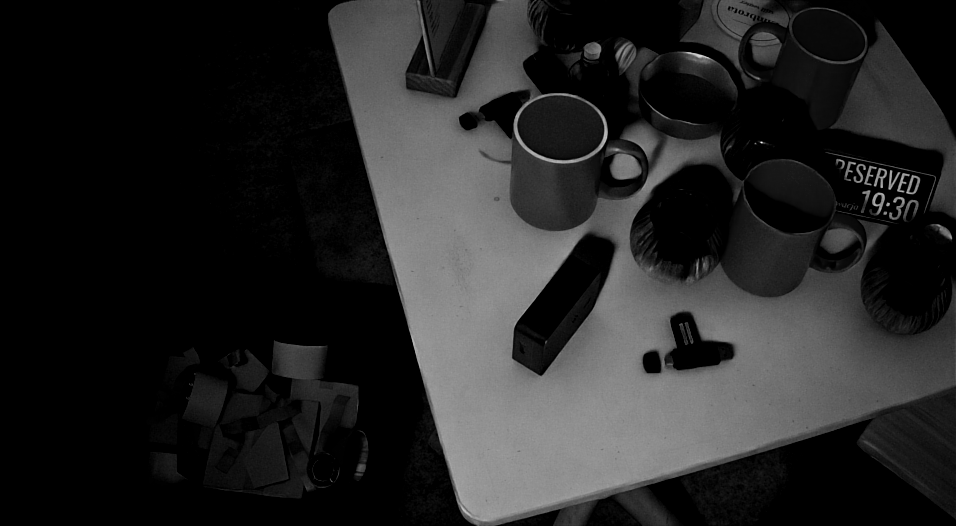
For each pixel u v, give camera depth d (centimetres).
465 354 84.0
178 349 158.4
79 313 210.4
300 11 260.7
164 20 259.5
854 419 81.2
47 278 215.1
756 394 82.1
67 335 207.4
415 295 87.0
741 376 83.0
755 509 188.3
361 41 103.6
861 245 82.4
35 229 222.4
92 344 206.3
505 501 77.1
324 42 254.3
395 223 91.1
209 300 212.5
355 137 226.2
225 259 218.2
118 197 227.3
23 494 187.7
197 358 153.5
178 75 248.3
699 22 105.8
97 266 217.0
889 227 91.5
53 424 196.1
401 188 93.2
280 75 248.0
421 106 98.7
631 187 89.9
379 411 144.7
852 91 100.9
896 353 84.2
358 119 97.7
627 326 85.5
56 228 222.5
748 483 191.2
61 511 186.1
